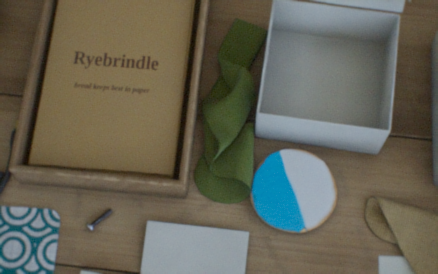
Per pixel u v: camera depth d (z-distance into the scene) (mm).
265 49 984
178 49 943
